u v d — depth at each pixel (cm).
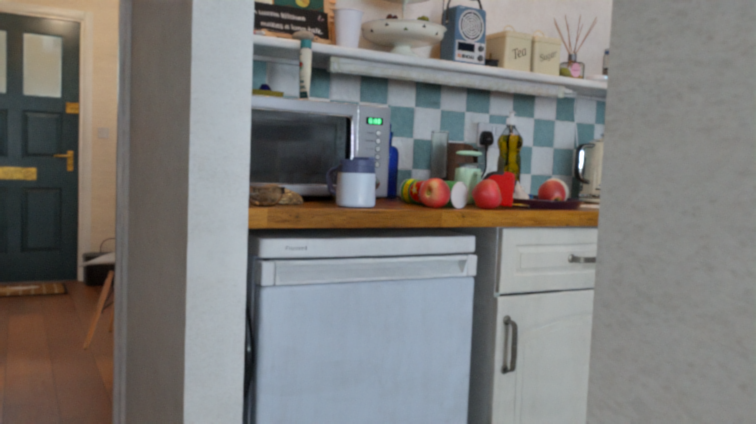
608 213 34.4
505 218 163.1
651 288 32.0
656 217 31.8
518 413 173.2
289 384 142.2
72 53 524.2
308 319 143.0
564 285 176.9
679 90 30.7
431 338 158.5
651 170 32.0
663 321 31.4
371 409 152.3
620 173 33.7
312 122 166.7
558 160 250.9
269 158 163.2
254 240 140.8
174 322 128.9
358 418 150.8
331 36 198.0
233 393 125.6
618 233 33.8
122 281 184.2
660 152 31.6
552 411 178.5
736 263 28.2
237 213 123.2
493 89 215.4
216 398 124.1
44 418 253.2
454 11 208.6
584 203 228.7
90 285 516.0
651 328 32.0
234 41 120.4
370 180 149.3
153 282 149.0
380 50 212.7
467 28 210.1
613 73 34.1
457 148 212.7
